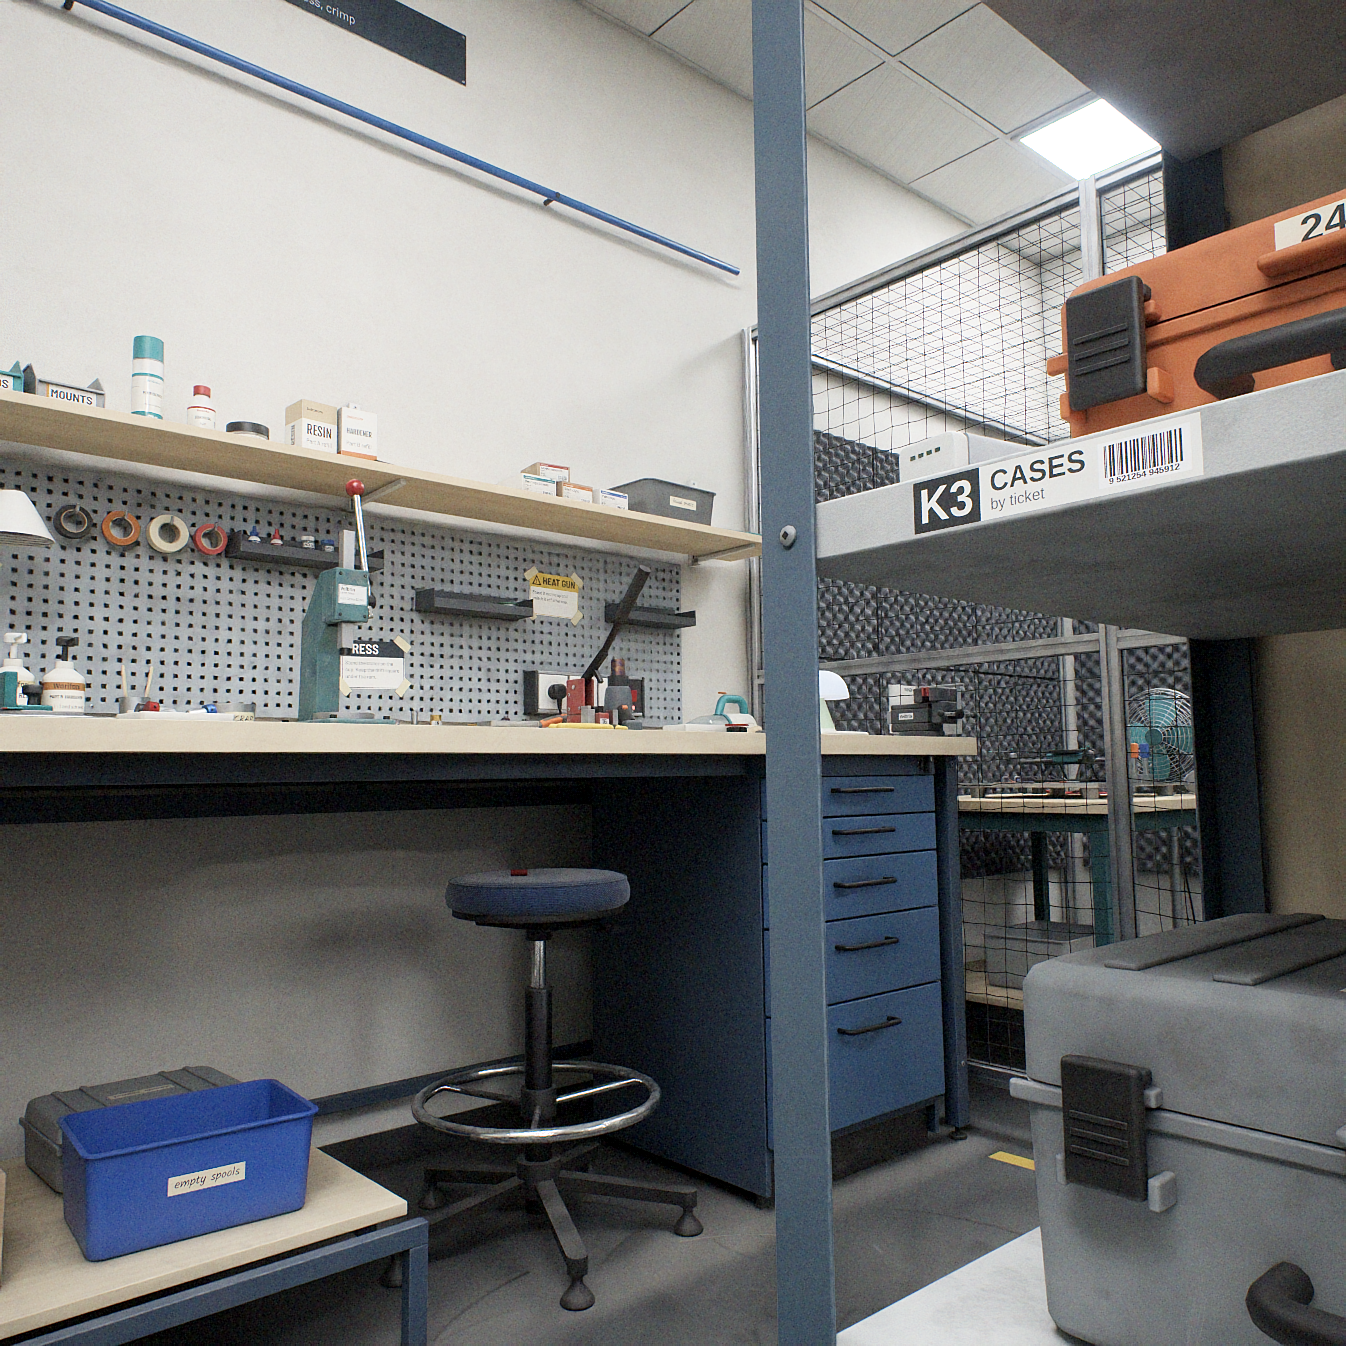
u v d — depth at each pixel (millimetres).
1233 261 522
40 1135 1718
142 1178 1467
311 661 1922
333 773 1587
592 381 2892
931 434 3908
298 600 2287
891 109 3455
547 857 2682
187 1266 1420
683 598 3049
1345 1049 457
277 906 2236
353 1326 1660
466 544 2567
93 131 2120
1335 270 488
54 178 2068
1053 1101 549
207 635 2159
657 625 2903
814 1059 529
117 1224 1448
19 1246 1491
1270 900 890
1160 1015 514
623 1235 1969
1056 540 507
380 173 2523
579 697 2259
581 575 2784
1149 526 480
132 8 2187
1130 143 3644
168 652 2109
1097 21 776
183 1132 1694
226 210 2279
